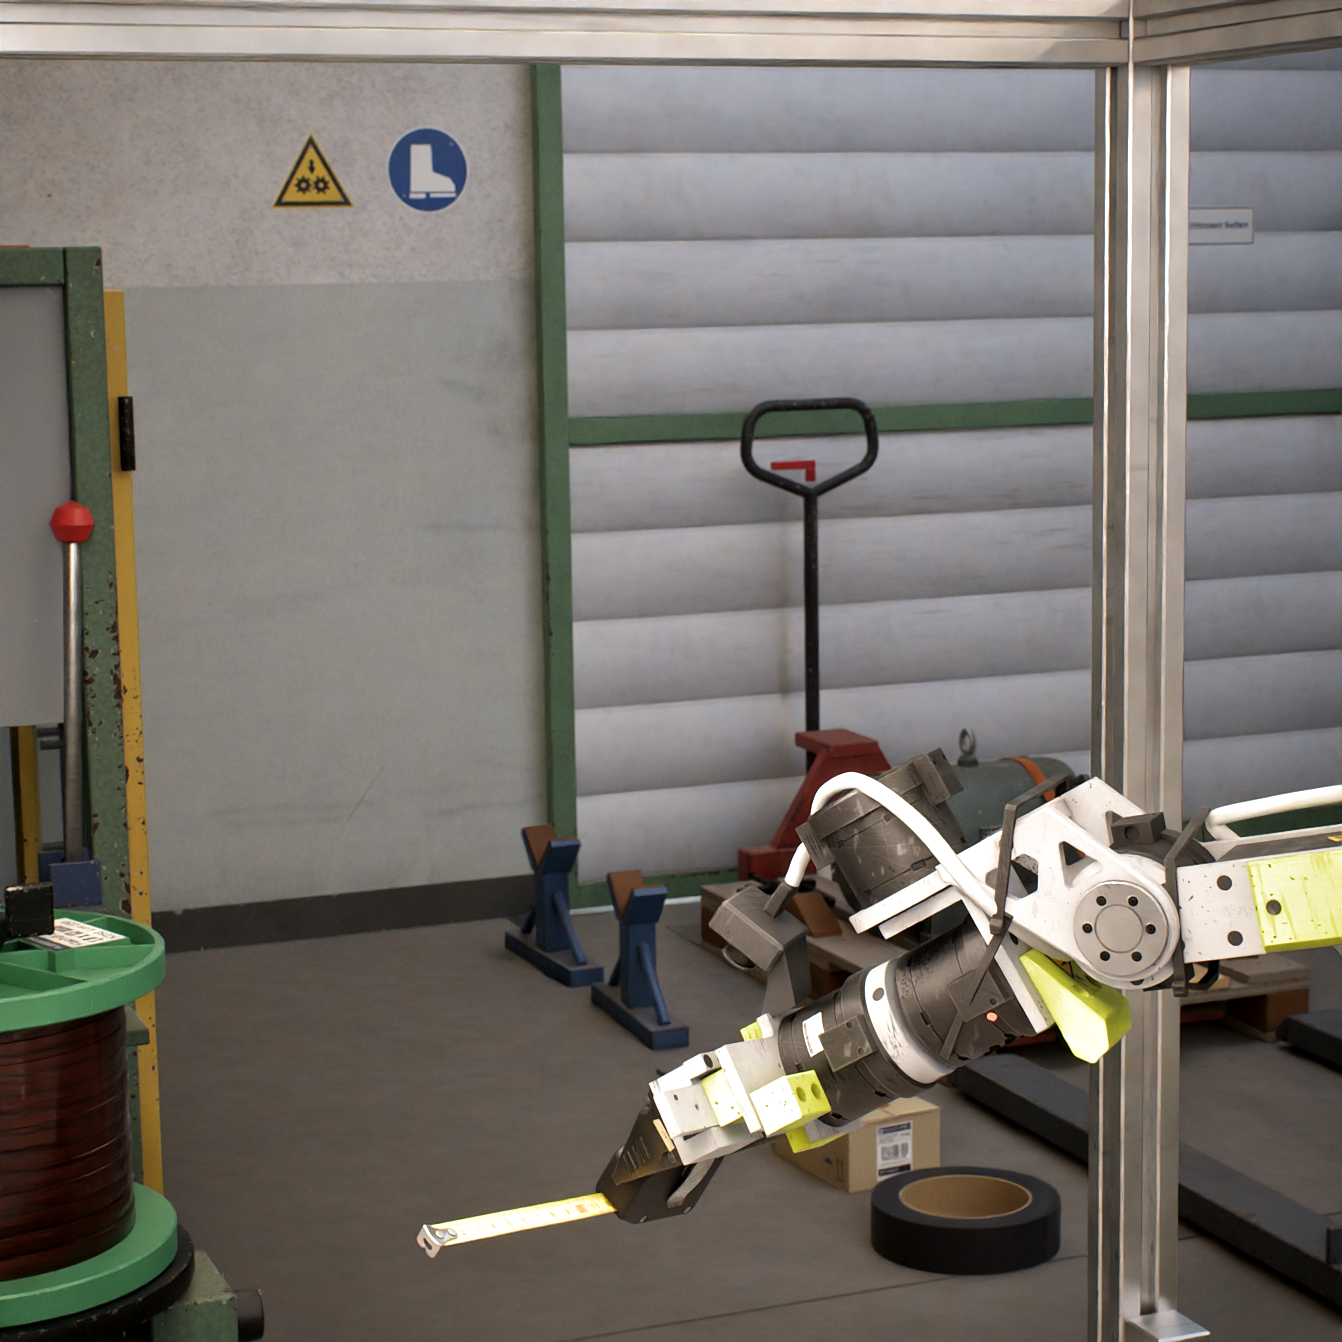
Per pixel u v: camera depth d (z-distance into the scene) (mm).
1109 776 1668
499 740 6659
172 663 6343
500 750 6663
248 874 6474
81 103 6107
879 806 1256
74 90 6098
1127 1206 1683
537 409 6586
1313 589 7379
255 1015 5892
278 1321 4194
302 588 6432
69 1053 1712
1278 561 7328
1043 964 1251
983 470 6971
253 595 6392
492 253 6496
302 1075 5454
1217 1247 4439
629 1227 4574
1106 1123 1699
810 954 5848
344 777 6529
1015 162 6892
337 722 6505
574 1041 5659
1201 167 7088
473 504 6558
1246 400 7215
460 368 6503
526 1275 4367
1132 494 1620
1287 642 7371
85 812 2314
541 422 6536
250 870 6474
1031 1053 5522
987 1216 4570
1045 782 1268
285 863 6503
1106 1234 1710
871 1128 4726
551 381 6511
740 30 1503
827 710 6898
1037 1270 4352
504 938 6520
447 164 6427
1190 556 7226
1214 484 7225
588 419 6557
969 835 5784
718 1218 4610
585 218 6500
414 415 6477
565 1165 4890
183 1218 4652
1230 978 5587
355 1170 4882
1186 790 7315
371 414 6439
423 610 6547
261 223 6287
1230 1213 4385
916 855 1257
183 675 6356
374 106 6348
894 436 6868
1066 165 6945
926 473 6913
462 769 6634
